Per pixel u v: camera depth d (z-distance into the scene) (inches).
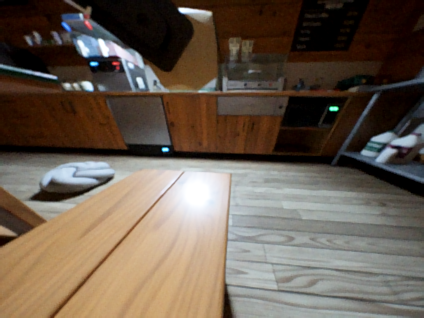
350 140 48.31
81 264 5.47
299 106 48.24
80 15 42.40
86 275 5.14
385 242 21.87
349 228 24.52
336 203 31.54
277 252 20.04
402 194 35.58
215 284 4.88
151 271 5.26
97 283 4.87
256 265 18.27
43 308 4.23
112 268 5.34
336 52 53.41
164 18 2.38
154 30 2.43
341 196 34.34
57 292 4.61
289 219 26.47
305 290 15.71
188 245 6.32
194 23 2.94
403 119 43.46
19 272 5.17
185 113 52.18
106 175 38.00
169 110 52.04
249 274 17.22
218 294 4.61
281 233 23.29
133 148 64.32
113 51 47.29
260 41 54.02
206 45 3.24
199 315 4.12
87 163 40.07
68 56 62.76
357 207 30.24
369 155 45.06
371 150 44.44
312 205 30.72
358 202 32.01
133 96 49.73
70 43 55.44
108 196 9.99
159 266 5.43
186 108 51.03
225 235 6.89
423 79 28.68
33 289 4.68
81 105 53.92
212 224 7.56
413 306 14.50
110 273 5.18
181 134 57.64
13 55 55.44
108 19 2.45
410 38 46.19
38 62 62.54
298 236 22.76
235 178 43.39
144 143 61.26
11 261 5.55
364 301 14.84
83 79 67.58
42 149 73.92
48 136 64.38
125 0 2.15
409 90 38.00
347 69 56.40
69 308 4.23
